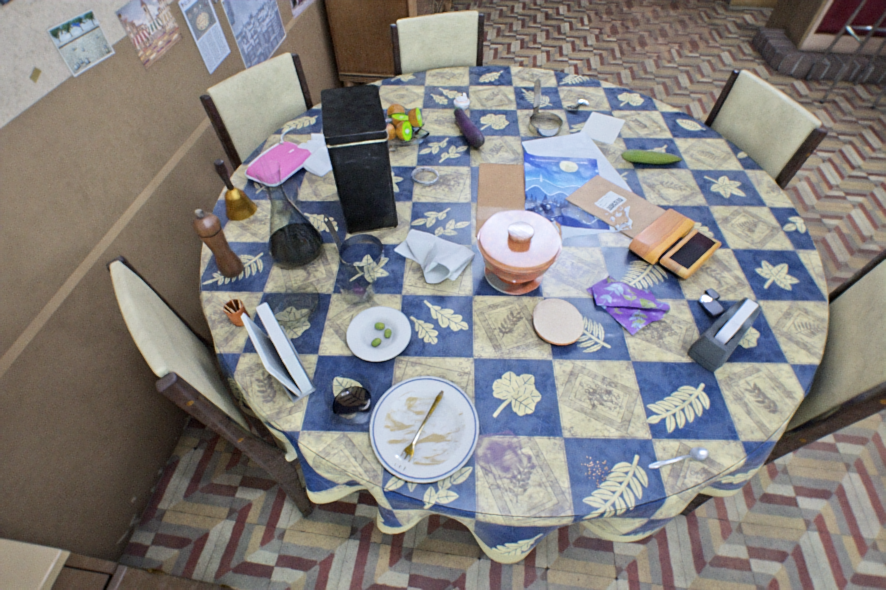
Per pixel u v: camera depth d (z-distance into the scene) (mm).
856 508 1375
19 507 987
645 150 1231
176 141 1371
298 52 2121
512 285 972
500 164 1248
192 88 1417
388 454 735
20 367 962
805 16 3088
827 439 1511
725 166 1244
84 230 1086
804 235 1072
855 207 2251
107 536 1248
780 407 799
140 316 748
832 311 939
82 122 1050
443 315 932
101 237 1136
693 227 1091
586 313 932
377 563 1297
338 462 745
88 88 1056
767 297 955
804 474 1440
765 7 3918
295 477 1147
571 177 1214
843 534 1330
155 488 1429
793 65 3071
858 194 2315
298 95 1429
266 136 1408
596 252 1041
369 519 1370
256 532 1349
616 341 889
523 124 1383
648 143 1315
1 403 928
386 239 1072
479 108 1444
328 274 1004
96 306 1142
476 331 906
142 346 702
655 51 3372
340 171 937
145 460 1372
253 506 1395
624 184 1196
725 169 1235
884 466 1453
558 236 918
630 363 857
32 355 986
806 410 876
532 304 948
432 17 1521
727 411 795
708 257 1004
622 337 894
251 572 1284
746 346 879
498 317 927
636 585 1257
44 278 997
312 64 2290
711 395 814
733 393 816
